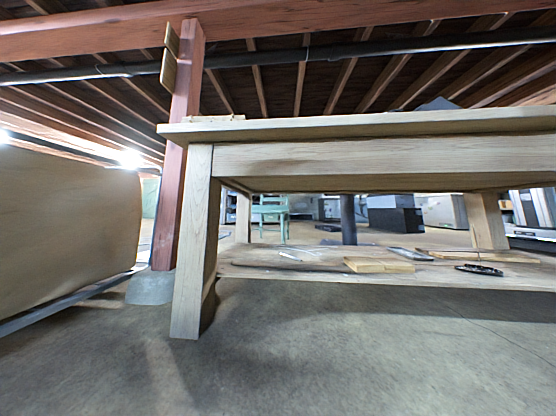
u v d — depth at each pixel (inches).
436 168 15.28
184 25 30.19
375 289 23.67
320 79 54.84
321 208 141.06
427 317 17.60
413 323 16.67
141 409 9.48
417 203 114.61
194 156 17.64
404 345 13.98
